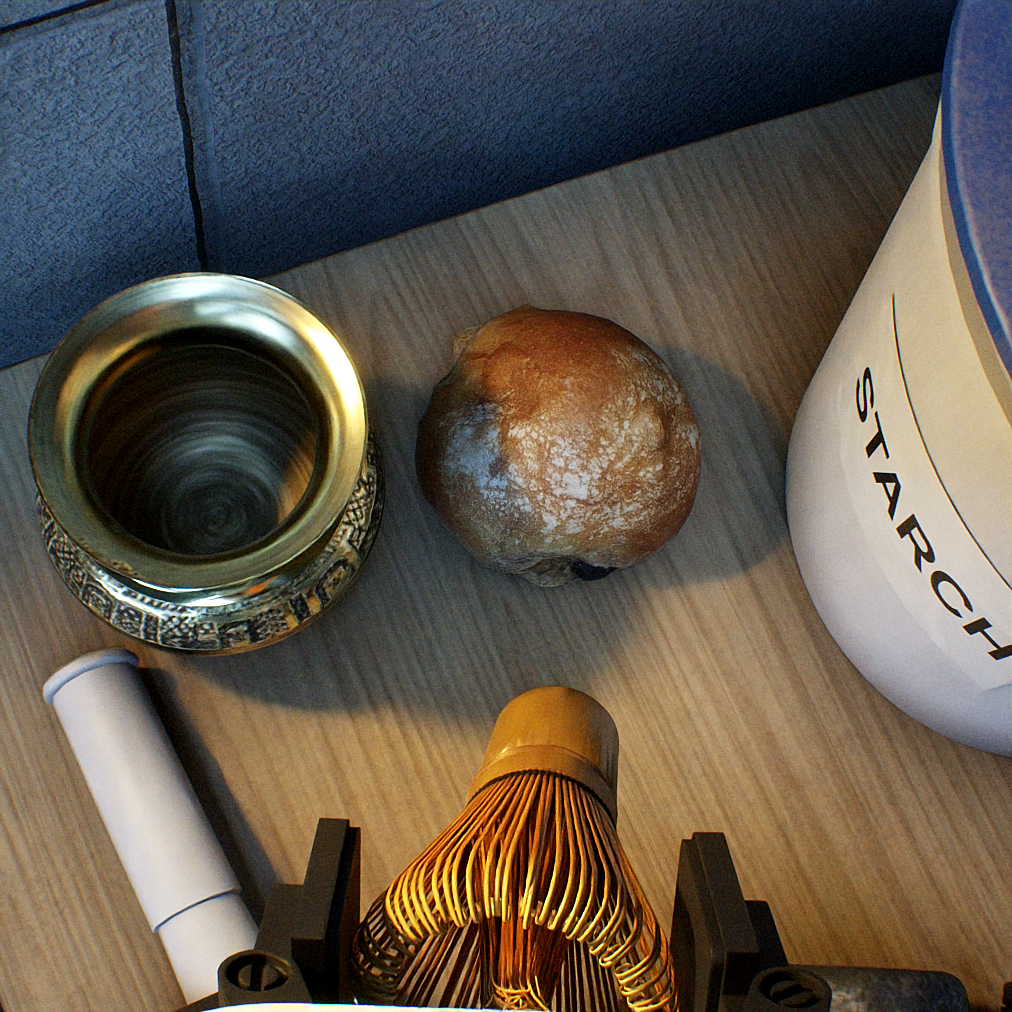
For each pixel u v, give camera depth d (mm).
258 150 537
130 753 433
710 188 566
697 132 687
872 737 502
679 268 552
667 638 503
